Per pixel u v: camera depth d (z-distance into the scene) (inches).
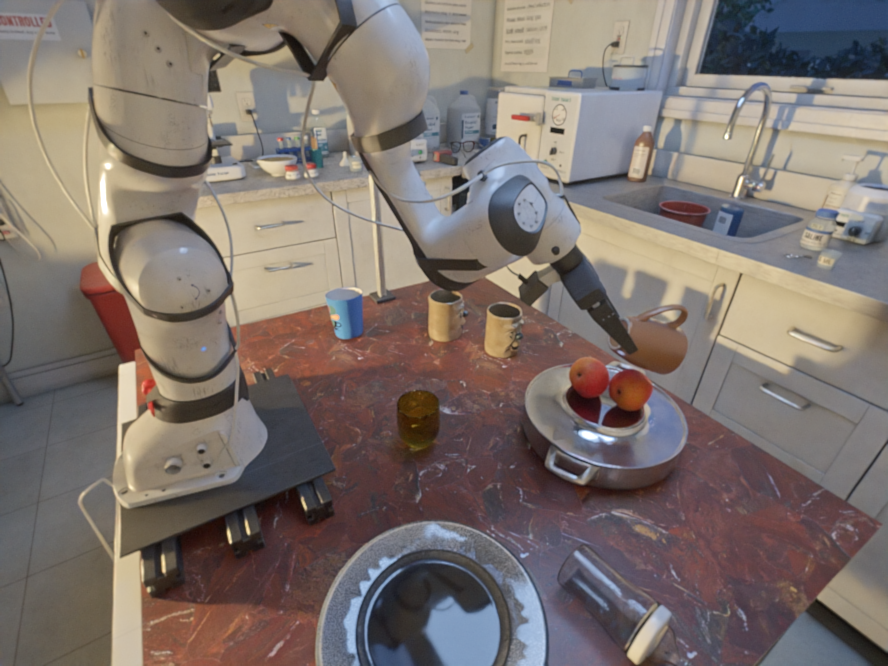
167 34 18.37
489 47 97.45
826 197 52.80
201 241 21.29
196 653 21.03
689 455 32.14
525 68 91.87
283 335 45.15
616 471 28.15
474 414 35.51
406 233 24.33
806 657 45.75
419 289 54.64
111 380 82.82
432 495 28.85
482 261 22.28
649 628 19.79
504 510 27.97
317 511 26.48
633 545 26.08
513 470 30.72
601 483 28.90
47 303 74.71
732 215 55.96
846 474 41.59
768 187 60.44
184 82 19.32
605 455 28.93
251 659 20.85
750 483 30.07
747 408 47.87
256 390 34.78
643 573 24.65
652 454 29.07
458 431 33.86
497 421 34.86
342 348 43.29
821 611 49.64
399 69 18.49
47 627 47.07
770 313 43.45
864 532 27.03
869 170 52.63
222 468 27.60
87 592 50.18
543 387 34.86
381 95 18.92
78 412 75.31
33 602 49.18
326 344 43.85
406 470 30.57
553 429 30.90
